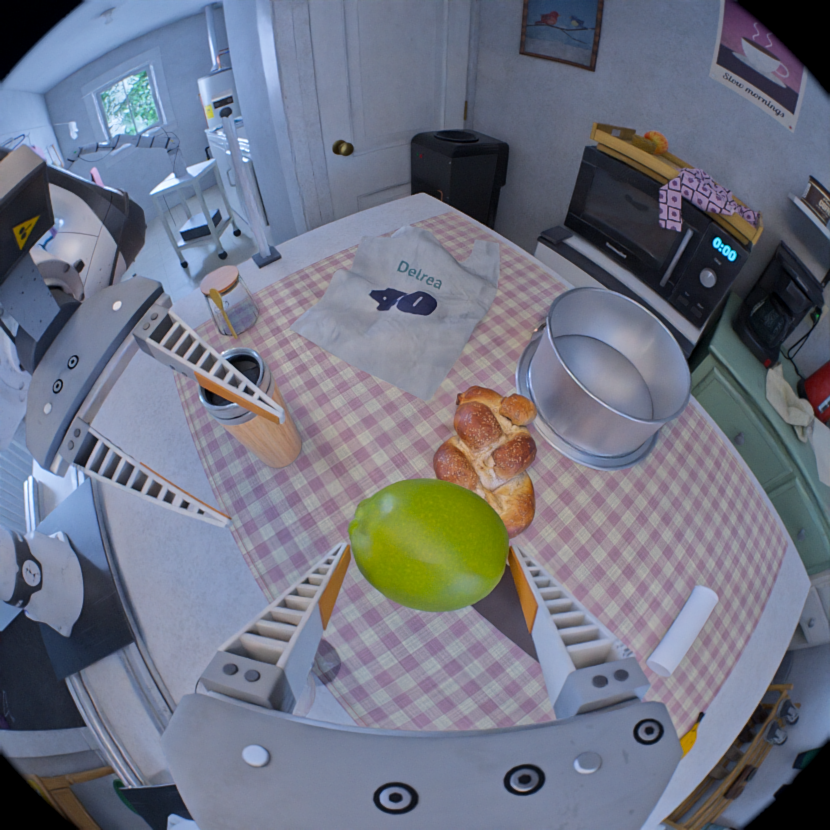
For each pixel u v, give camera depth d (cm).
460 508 13.4
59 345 11.0
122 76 112.9
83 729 48.6
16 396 11.1
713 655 29.6
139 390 54.8
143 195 252.8
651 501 43.9
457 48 78.3
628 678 5.8
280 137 85.9
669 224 52.5
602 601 37.4
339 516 44.2
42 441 9.4
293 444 45.2
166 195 275.6
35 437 9.3
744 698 22.5
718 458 46.8
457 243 73.8
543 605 9.9
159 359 14.6
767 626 28.9
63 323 11.4
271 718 5.1
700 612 30.3
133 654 28.6
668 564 38.8
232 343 59.3
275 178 121.0
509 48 71.7
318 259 71.4
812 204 24.0
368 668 34.5
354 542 13.9
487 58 81.8
